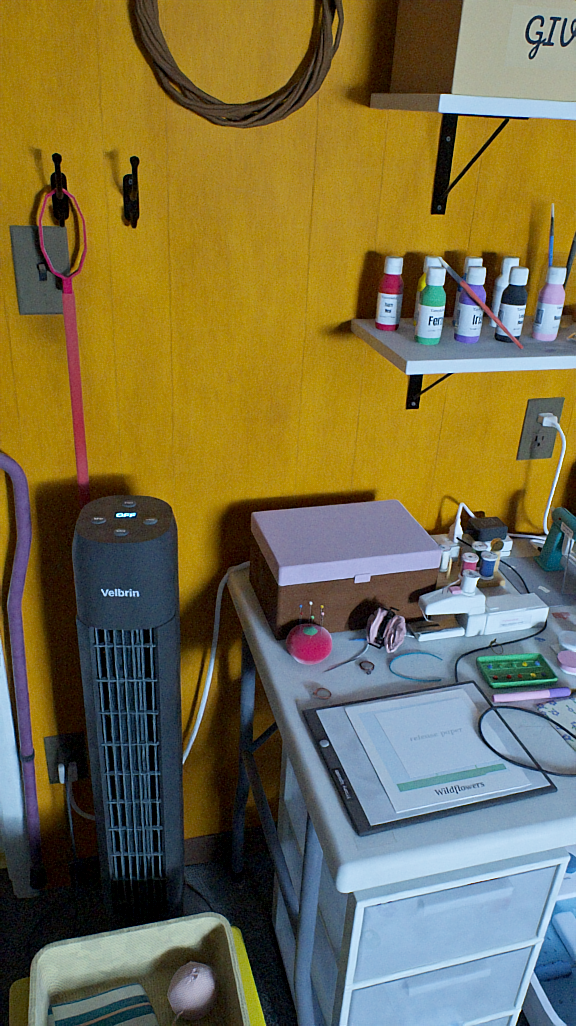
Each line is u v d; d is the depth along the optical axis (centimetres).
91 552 98.7
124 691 114.7
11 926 150.0
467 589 112.9
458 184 112.1
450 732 96.8
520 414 133.5
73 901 155.2
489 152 111.1
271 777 159.2
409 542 115.0
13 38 90.4
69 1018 109.6
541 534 147.6
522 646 114.6
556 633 117.9
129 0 91.7
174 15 93.5
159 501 108.8
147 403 115.2
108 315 107.8
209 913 117.3
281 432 123.2
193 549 129.0
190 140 100.3
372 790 88.1
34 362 108.2
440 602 111.9
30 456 114.3
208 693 144.4
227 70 97.7
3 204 98.1
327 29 95.5
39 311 104.7
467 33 84.2
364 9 98.5
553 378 131.9
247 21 95.8
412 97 91.3
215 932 117.5
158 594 102.5
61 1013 110.1
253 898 157.7
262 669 108.5
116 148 98.5
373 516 121.8
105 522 102.8
